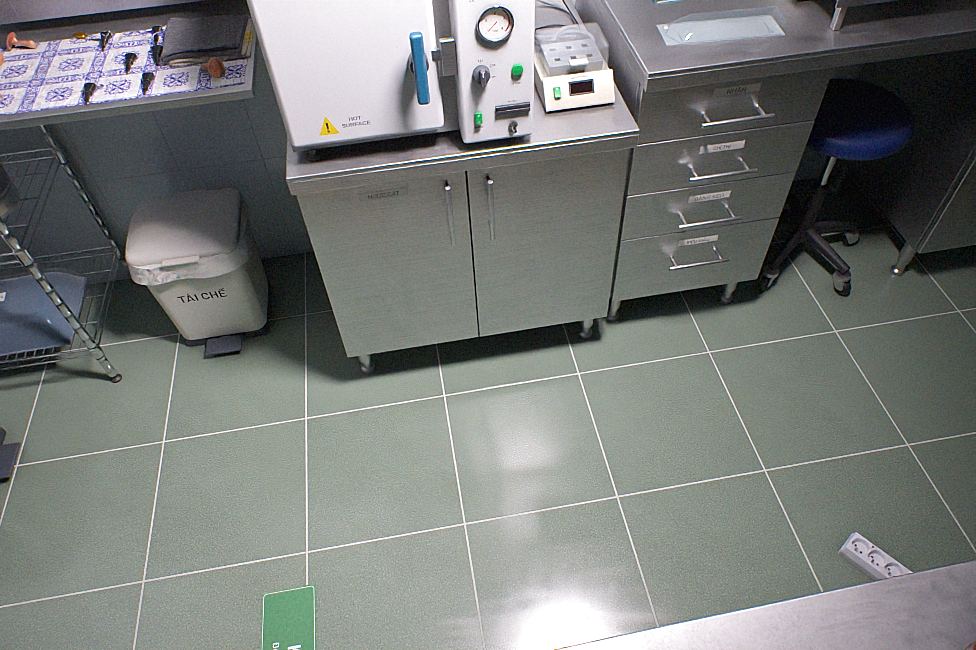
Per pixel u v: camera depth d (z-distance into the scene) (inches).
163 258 74.75
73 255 90.89
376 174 58.17
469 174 61.24
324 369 83.94
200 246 75.15
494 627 64.29
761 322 85.76
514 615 64.90
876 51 59.65
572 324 86.79
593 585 66.35
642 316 87.14
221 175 85.59
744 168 67.46
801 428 76.16
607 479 73.26
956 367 80.38
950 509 69.65
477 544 69.37
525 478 73.72
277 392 82.08
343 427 78.65
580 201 65.76
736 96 62.17
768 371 81.10
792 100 63.52
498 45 51.39
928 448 74.00
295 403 80.99
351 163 57.93
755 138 66.13
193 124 79.92
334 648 63.70
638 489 72.40
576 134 59.19
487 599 65.92
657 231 73.34
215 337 87.84
